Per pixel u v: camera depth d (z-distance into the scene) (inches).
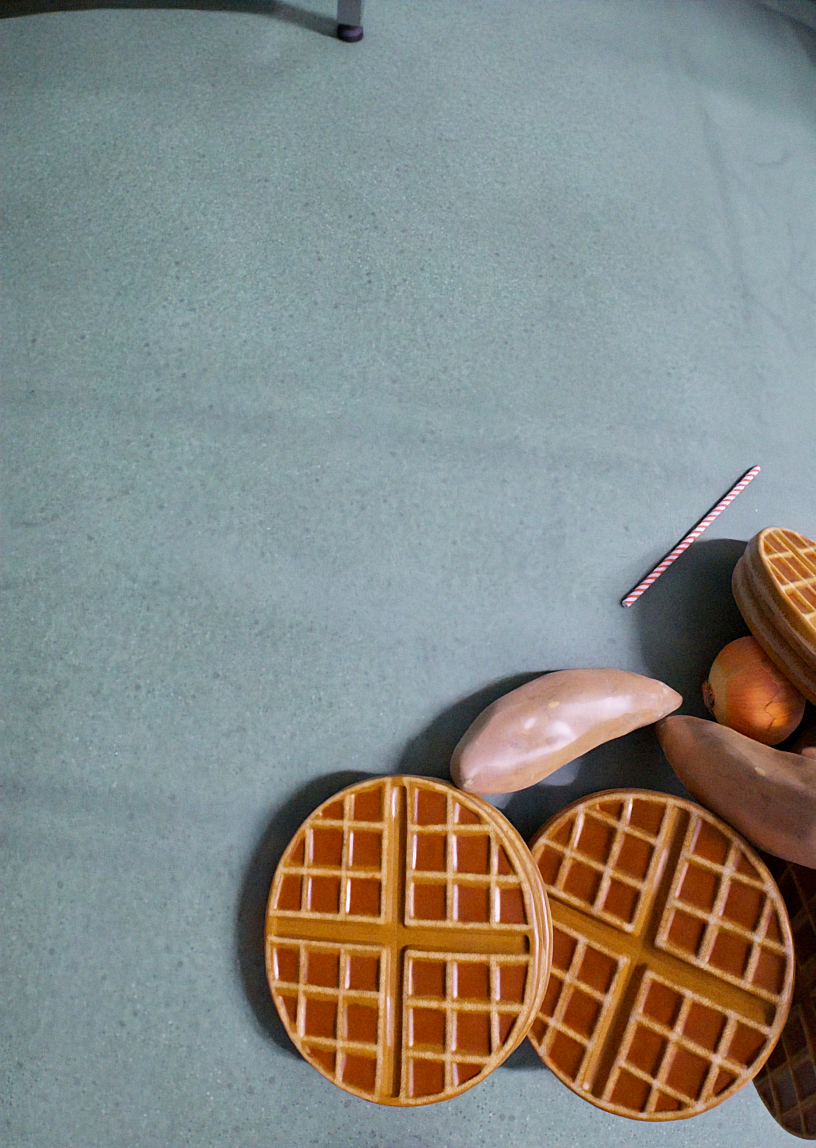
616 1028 12.69
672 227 24.12
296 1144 13.79
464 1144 14.05
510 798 16.81
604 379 21.35
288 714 17.05
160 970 14.82
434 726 17.25
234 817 16.12
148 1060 14.12
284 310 21.21
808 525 20.25
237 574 18.17
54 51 25.29
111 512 18.46
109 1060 14.02
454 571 18.72
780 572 15.70
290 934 14.11
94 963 14.71
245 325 20.90
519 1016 12.35
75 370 19.90
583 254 23.14
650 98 26.93
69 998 14.39
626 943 13.31
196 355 20.39
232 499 18.89
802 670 14.61
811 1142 14.14
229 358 20.44
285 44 26.05
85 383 19.77
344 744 16.92
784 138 27.22
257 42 25.99
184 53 25.48
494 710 15.72
